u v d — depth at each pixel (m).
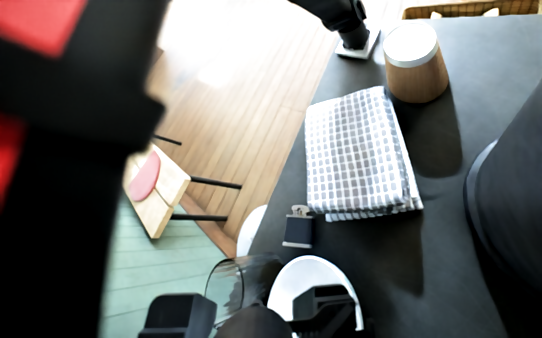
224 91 1.868
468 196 0.223
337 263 0.278
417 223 0.264
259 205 1.111
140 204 0.890
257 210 0.823
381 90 0.317
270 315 0.117
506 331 0.184
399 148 0.269
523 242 0.101
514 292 0.196
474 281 0.213
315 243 0.304
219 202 1.239
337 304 0.142
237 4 2.923
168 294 0.134
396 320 0.223
